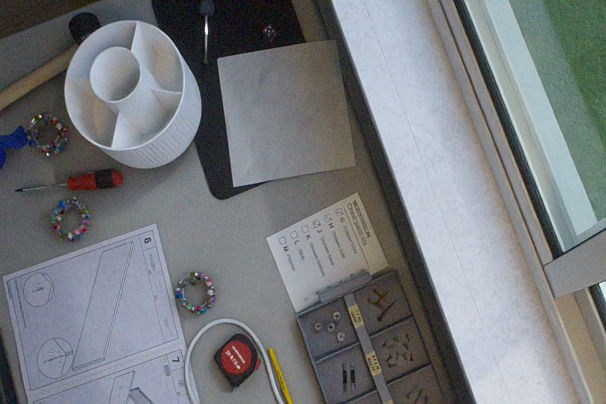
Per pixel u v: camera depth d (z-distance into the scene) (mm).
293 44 1145
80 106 1043
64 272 1089
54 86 1141
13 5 1964
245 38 1147
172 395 1057
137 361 1065
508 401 801
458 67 836
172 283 1088
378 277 1087
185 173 1116
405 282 1086
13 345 1074
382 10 878
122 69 1029
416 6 879
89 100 1075
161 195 1110
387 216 1103
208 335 1075
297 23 1151
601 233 592
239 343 1037
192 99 1035
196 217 1104
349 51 874
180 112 996
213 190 1107
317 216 1102
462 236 832
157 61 1098
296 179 1113
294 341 1072
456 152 848
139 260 1092
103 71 997
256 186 1111
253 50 1144
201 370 1066
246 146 1117
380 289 1080
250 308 1081
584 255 647
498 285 822
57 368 1064
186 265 1092
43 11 1960
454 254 828
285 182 1112
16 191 1098
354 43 872
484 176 843
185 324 1078
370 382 1058
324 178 1113
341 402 1053
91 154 1122
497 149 807
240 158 1114
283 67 1138
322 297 1053
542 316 816
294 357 1068
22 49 1151
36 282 1088
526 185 762
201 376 1065
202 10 1130
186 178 1114
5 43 1153
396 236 1101
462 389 1187
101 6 1162
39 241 1100
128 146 1036
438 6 834
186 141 1065
